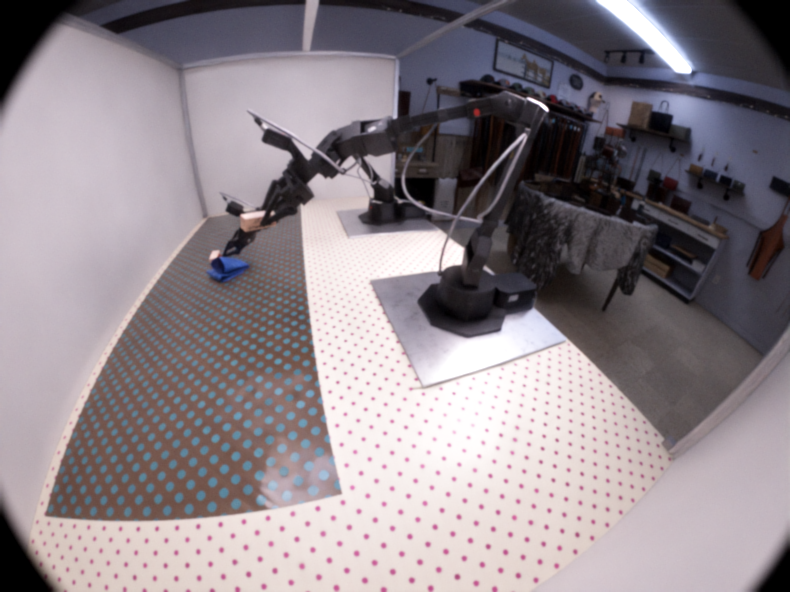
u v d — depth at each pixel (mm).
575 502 286
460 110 382
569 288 2391
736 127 1425
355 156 889
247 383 429
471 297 545
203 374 430
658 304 2282
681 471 228
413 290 684
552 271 1828
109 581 132
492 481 322
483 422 400
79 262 374
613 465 324
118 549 169
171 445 310
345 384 449
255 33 1527
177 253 849
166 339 490
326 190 1404
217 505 260
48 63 164
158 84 628
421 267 805
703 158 1926
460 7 1854
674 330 1919
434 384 457
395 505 295
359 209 1245
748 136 1336
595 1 1255
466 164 2999
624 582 103
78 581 109
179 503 247
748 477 85
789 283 1276
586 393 443
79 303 369
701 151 1920
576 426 388
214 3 1206
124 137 503
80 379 341
